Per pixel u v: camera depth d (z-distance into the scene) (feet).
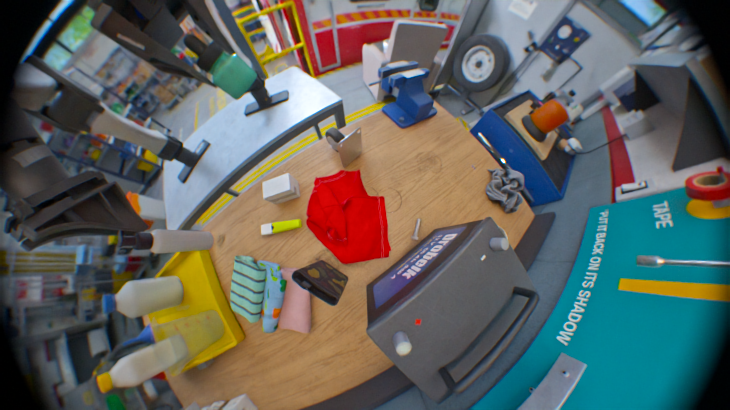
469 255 0.497
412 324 0.438
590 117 1.273
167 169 1.139
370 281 1.009
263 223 1.096
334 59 5.693
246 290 0.867
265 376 0.771
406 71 1.037
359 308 0.960
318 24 3.758
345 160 1.136
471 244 0.507
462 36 3.200
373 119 1.369
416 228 1.067
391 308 0.495
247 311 0.814
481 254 0.498
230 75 0.311
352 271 1.024
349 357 0.860
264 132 1.213
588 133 1.119
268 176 1.201
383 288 0.727
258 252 1.038
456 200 1.168
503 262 0.489
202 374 0.686
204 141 1.181
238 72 0.324
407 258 0.921
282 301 0.855
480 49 3.119
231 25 1.962
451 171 1.237
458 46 3.628
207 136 1.239
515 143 1.191
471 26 2.829
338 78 5.782
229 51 0.292
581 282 0.369
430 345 0.416
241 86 0.366
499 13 1.968
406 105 1.260
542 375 0.242
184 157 0.983
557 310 0.392
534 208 1.320
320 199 1.100
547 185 1.073
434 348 0.412
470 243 0.509
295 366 0.820
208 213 4.065
